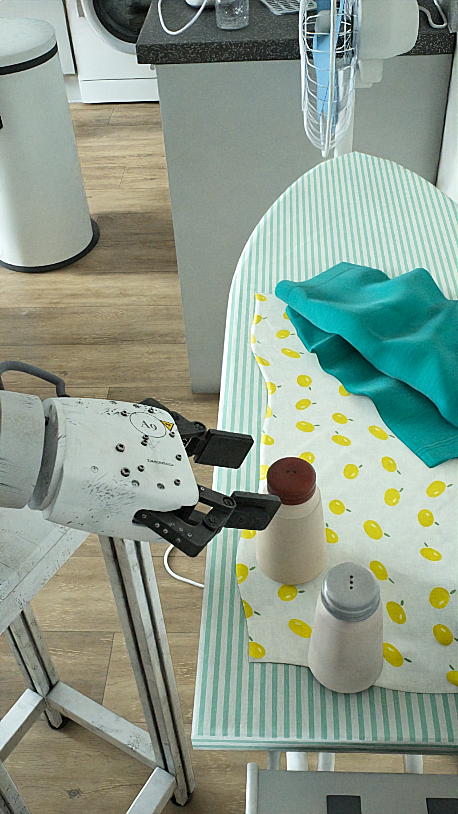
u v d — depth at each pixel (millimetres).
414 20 1311
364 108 1642
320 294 953
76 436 527
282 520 627
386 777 585
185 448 624
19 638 1287
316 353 872
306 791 580
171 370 2271
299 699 603
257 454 791
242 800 1404
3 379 2280
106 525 528
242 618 657
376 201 1144
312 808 571
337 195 1162
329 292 961
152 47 1579
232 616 658
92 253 2749
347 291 959
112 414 565
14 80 2271
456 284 985
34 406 512
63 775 1452
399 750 589
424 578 675
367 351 857
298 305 935
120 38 3434
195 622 1670
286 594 670
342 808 568
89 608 1708
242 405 845
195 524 567
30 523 769
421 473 762
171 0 1776
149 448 552
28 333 2433
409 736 579
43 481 521
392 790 578
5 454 490
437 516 723
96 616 1692
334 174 1210
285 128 1678
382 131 1673
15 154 2406
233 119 1670
